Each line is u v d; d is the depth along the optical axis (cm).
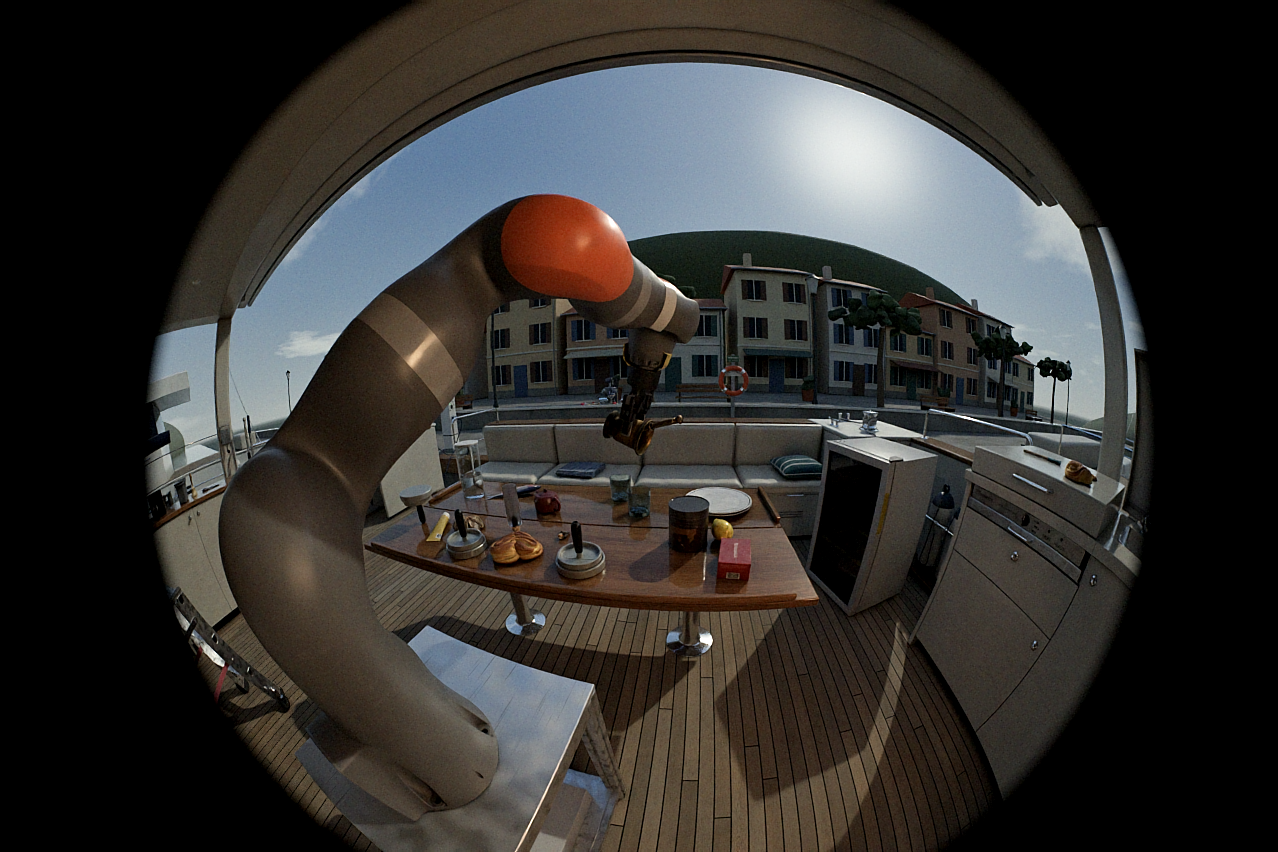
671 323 57.8
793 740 70.7
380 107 24.6
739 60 37.3
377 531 213.4
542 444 266.4
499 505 116.4
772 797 49.0
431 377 21.9
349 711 11.1
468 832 10.7
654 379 71.9
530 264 27.0
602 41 31.1
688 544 84.2
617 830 41.5
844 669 97.9
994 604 53.0
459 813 13.3
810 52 25.9
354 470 21.2
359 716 11.8
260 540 8.2
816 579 161.8
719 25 22.4
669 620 146.7
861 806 32.3
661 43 32.9
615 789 50.5
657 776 63.7
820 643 117.2
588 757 70.6
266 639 6.2
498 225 25.8
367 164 50.1
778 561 77.3
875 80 26.2
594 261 29.2
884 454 124.6
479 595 157.6
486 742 25.3
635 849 34.1
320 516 14.0
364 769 8.9
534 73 40.5
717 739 77.7
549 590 67.4
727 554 74.5
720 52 35.6
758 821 40.6
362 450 20.7
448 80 28.7
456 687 35.9
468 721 27.3
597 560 76.5
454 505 114.1
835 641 115.9
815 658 108.9
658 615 150.8
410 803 10.3
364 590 17.2
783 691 95.0
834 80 34.6
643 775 64.2
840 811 34.1
